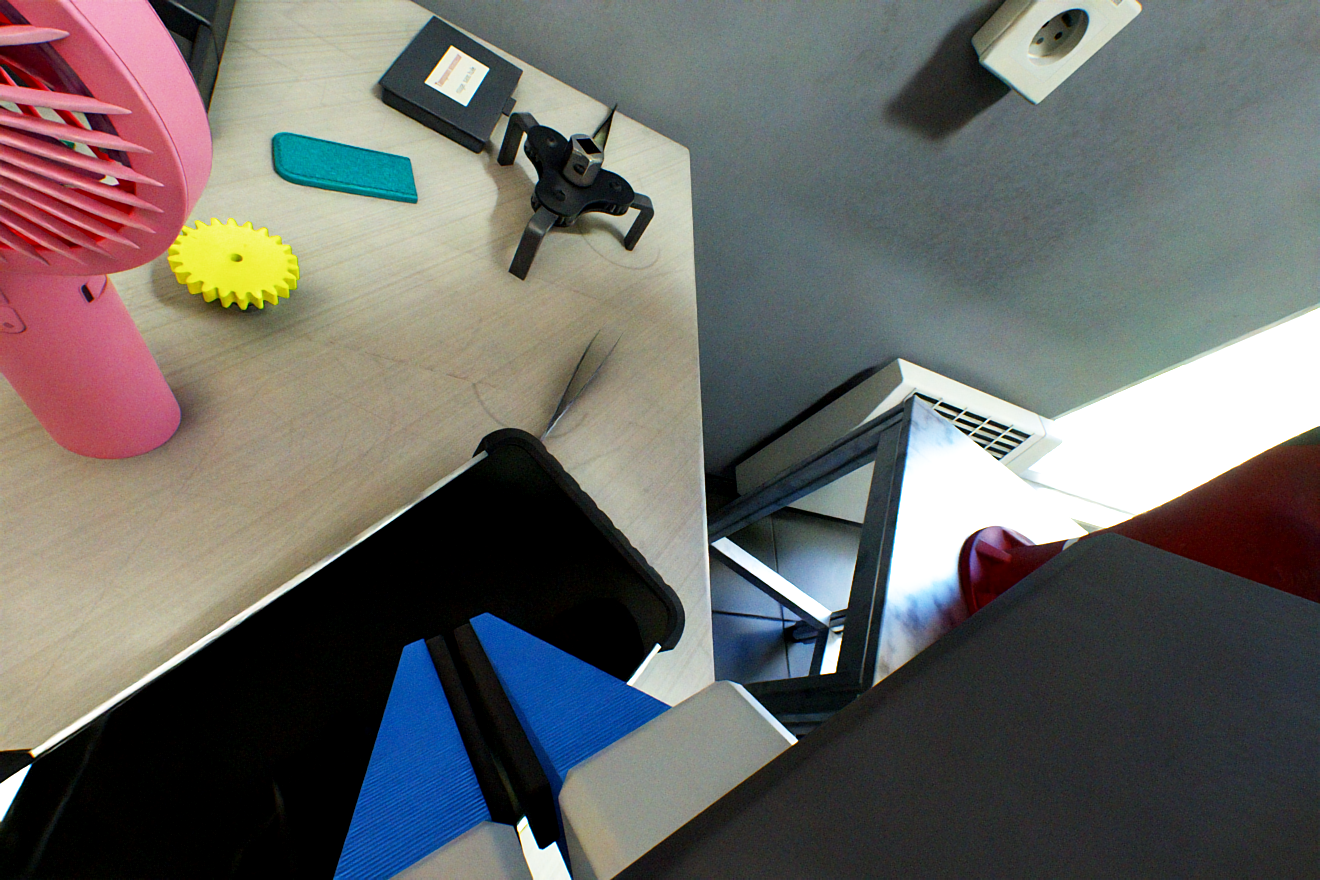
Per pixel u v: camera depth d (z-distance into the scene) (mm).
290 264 269
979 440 968
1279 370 3464
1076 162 597
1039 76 485
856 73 518
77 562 211
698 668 311
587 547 274
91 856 161
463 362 328
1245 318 813
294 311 293
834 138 572
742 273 734
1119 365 910
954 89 531
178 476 237
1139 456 2768
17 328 162
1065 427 2516
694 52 502
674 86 528
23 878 155
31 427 223
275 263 266
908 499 616
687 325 439
